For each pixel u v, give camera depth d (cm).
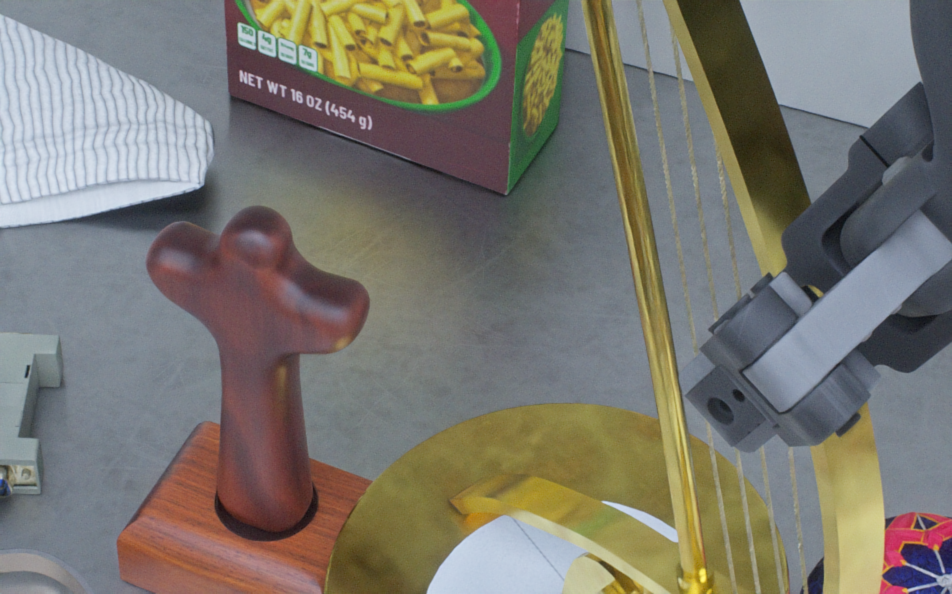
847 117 88.6
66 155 83.5
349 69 84.5
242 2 84.8
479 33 80.5
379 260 82.5
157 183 83.2
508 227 84.0
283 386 66.2
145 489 74.8
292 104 87.1
